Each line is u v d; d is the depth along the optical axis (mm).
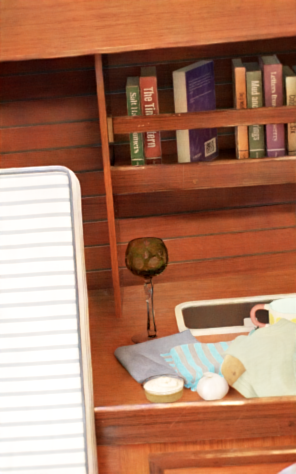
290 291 2438
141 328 2301
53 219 1783
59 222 1784
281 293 2431
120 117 2251
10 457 1758
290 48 2489
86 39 1946
